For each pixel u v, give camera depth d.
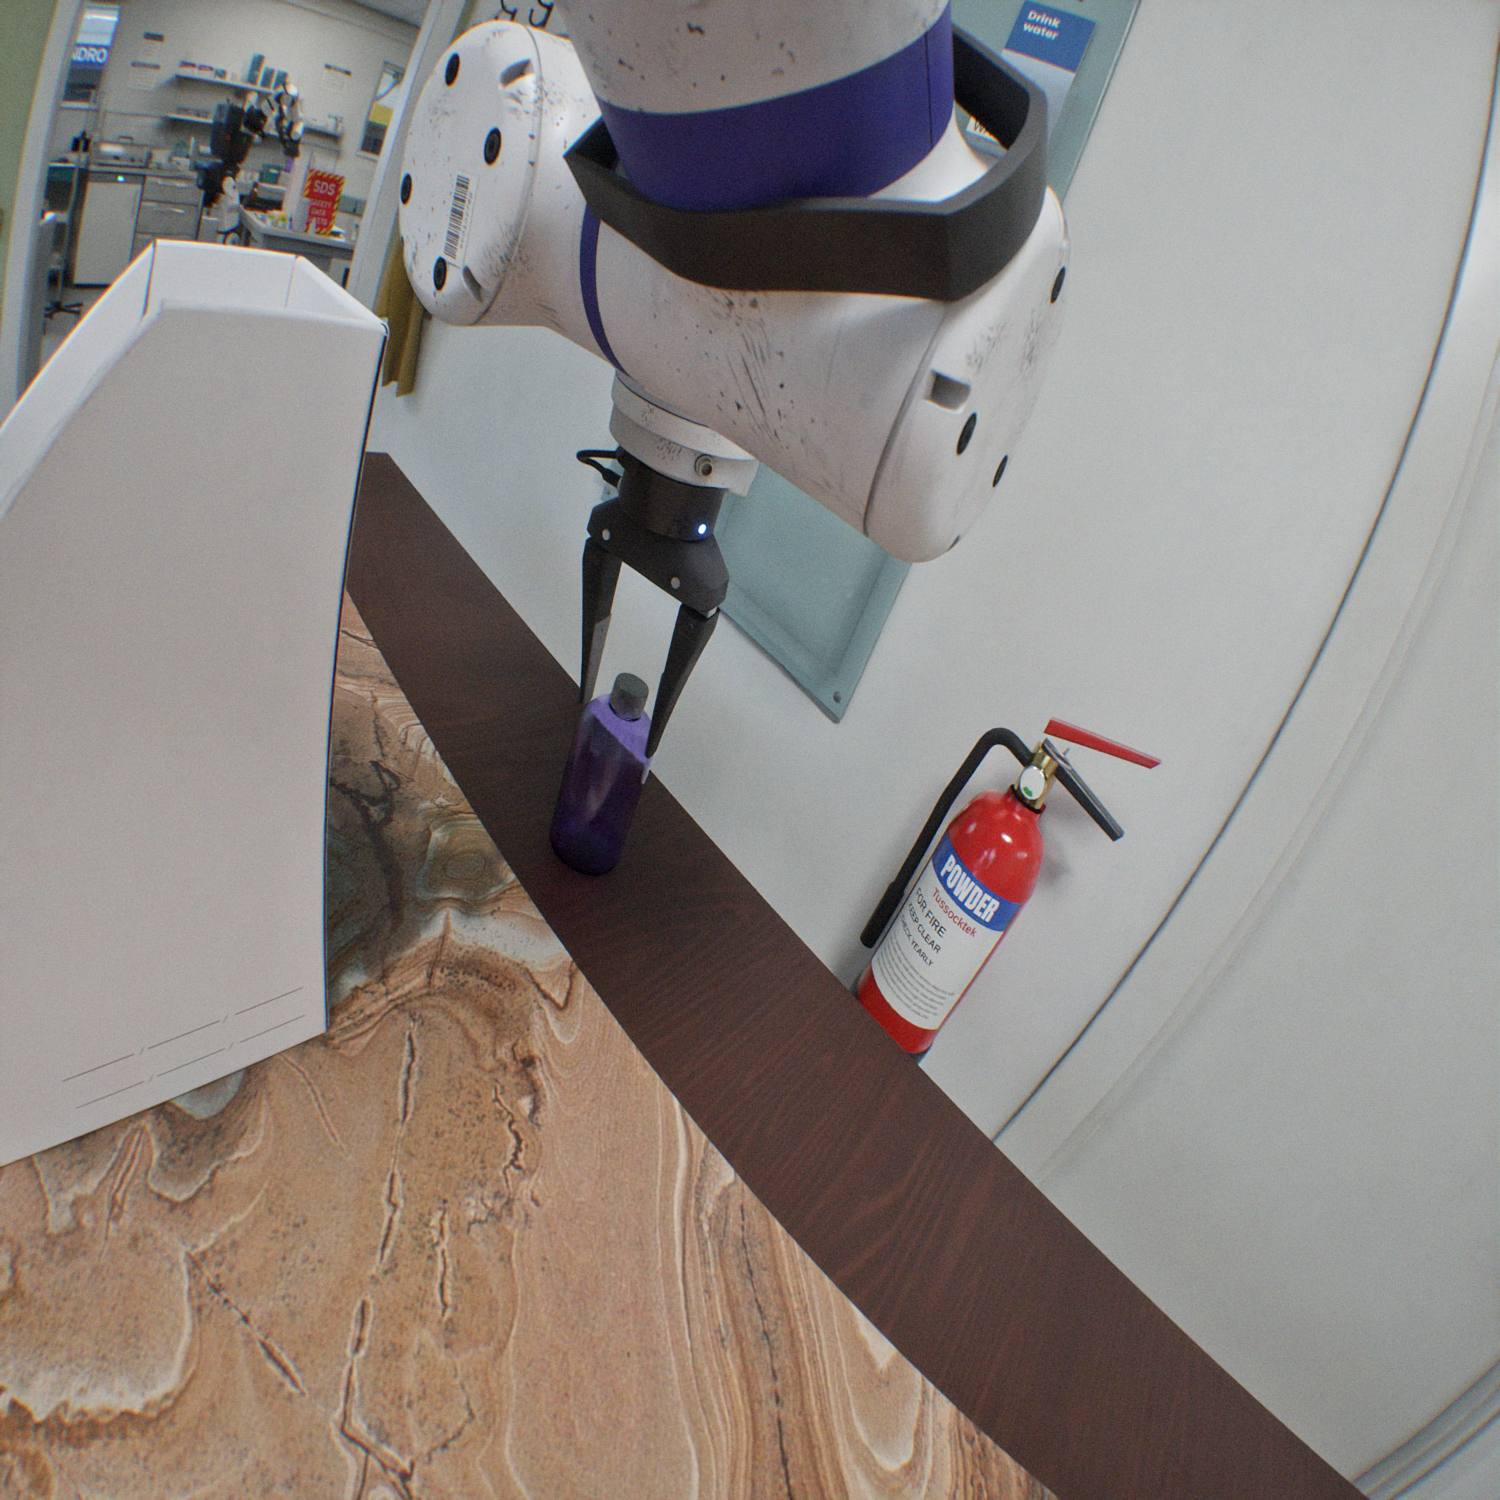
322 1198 0.250
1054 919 0.702
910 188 0.119
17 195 0.583
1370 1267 0.478
